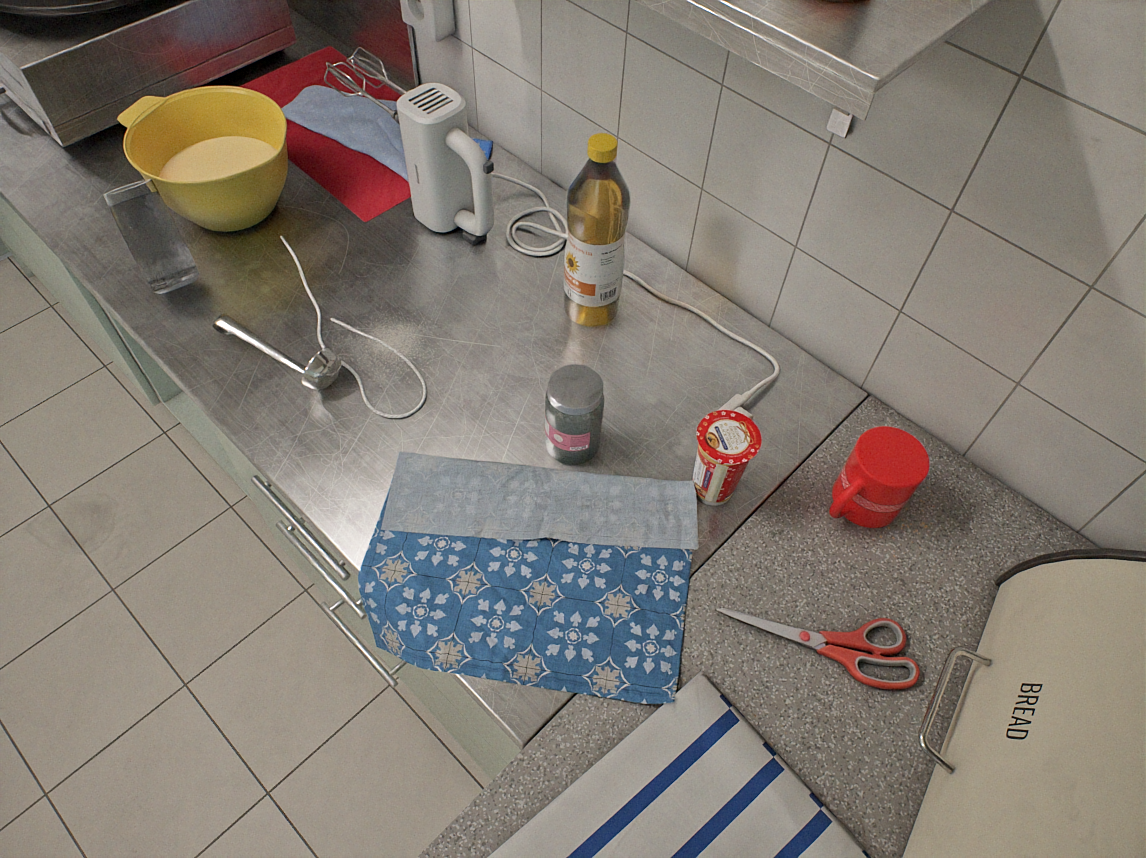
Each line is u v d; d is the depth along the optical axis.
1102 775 0.669
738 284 1.148
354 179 1.291
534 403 1.056
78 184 1.266
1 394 2.149
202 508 1.978
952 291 0.909
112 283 1.151
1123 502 0.911
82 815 1.592
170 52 1.318
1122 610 0.762
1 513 1.954
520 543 0.941
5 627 1.798
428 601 0.898
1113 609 0.767
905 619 0.905
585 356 1.103
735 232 1.093
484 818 0.778
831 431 1.047
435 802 1.625
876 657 0.867
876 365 1.053
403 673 1.520
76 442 2.073
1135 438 0.855
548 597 0.905
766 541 0.954
